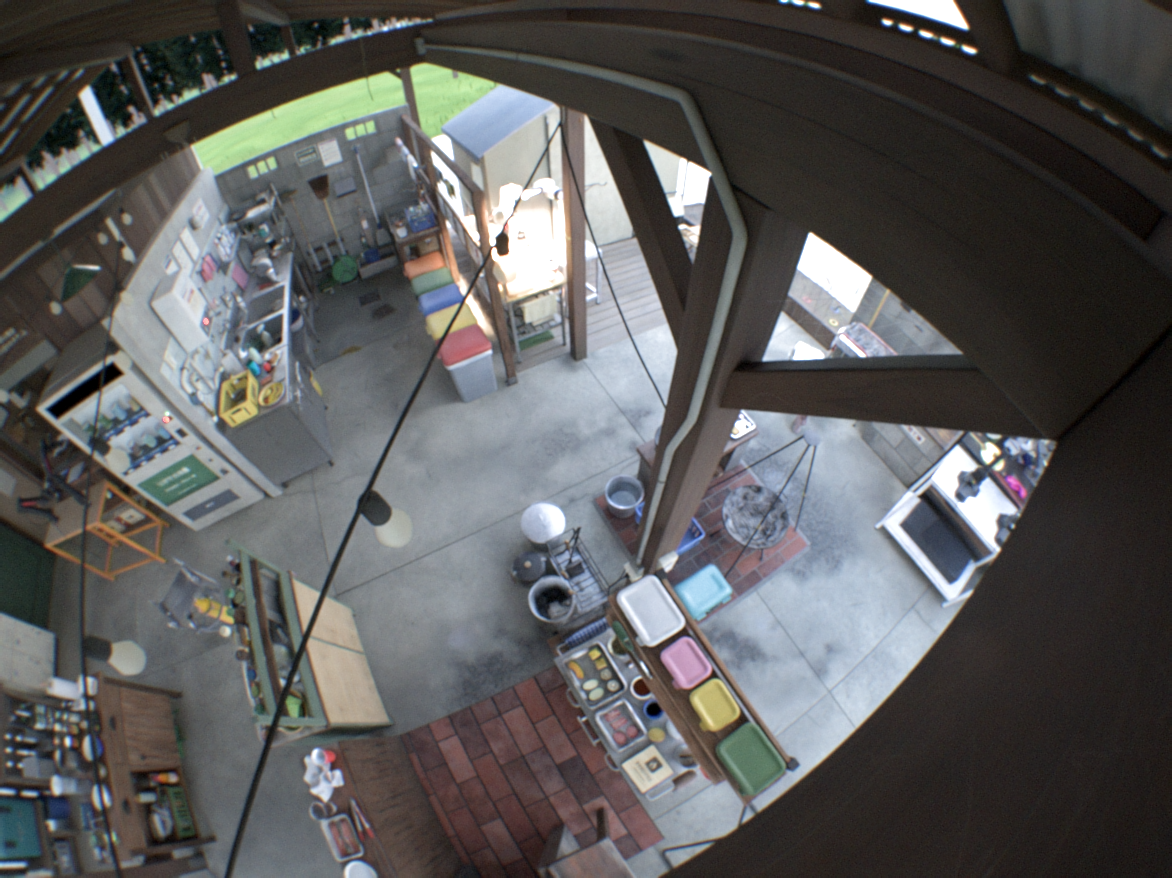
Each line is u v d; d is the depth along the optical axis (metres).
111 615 2.126
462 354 3.162
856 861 0.070
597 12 1.468
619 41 0.518
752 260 0.536
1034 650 0.094
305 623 1.798
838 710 2.154
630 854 1.691
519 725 2.160
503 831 1.755
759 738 0.904
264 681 1.220
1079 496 0.150
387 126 3.825
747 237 0.522
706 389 0.774
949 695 0.119
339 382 3.739
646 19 1.278
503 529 2.935
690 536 2.503
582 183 2.565
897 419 0.455
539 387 3.706
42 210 0.822
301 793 1.718
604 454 3.316
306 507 2.952
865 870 0.064
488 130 3.652
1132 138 0.410
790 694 2.249
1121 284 0.165
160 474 2.131
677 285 0.776
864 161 0.326
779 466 3.262
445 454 3.289
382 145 3.961
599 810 1.831
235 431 2.384
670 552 1.558
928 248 0.312
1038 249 0.218
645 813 1.846
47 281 1.293
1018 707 0.078
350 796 1.319
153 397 1.801
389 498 3.042
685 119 0.504
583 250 2.999
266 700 1.164
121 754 1.143
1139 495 0.094
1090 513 0.126
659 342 4.060
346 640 2.155
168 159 2.220
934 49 0.586
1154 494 0.084
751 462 3.284
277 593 1.781
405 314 4.319
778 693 2.259
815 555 2.814
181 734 1.743
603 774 1.994
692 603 2.363
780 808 0.129
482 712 2.193
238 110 1.221
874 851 0.069
